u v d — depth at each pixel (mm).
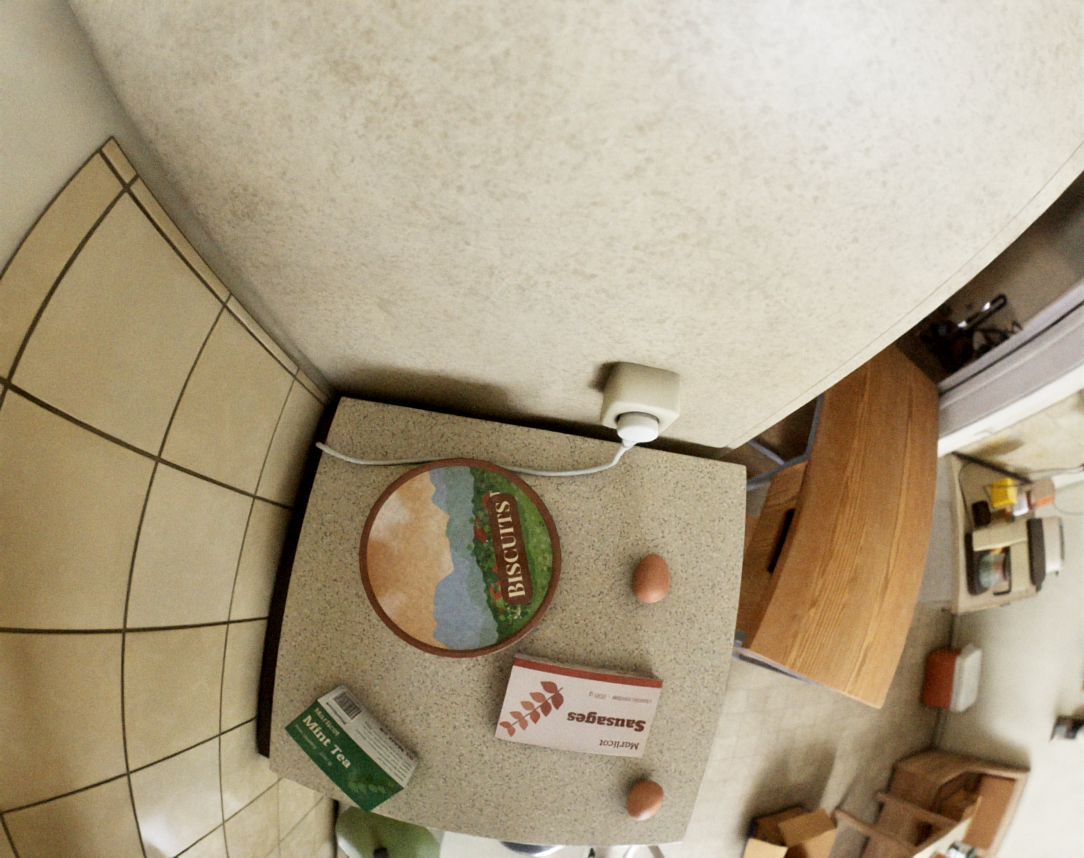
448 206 209
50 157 63
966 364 2209
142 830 107
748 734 1339
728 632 414
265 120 141
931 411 821
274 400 385
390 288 295
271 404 380
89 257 124
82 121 71
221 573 314
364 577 348
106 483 172
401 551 360
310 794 455
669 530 455
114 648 162
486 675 392
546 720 352
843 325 227
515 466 474
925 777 886
